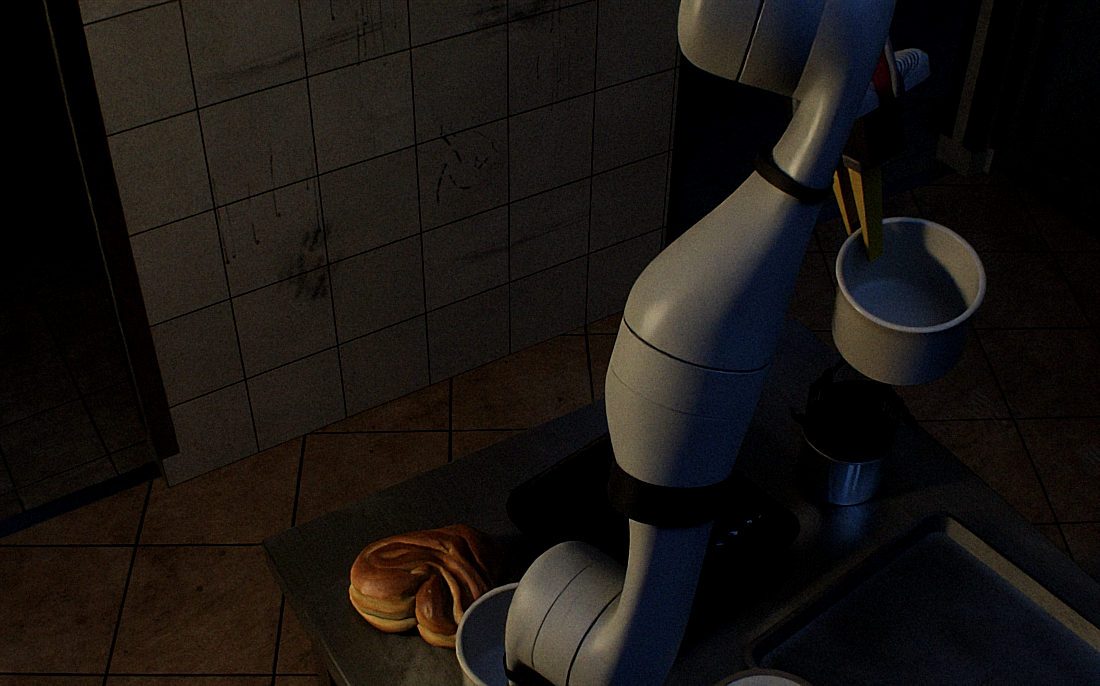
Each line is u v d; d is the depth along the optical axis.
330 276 2.464
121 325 2.344
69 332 2.926
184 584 2.373
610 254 2.844
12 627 2.291
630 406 0.743
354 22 2.163
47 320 2.964
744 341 0.712
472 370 2.824
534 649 0.835
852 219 1.121
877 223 1.101
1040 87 3.355
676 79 2.637
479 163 2.495
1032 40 3.184
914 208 3.305
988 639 1.194
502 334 2.812
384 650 1.193
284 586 1.268
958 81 3.314
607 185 2.714
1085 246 3.188
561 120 2.540
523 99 2.458
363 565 1.212
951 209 3.304
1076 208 3.318
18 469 2.594
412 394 2.766
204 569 2.401
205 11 2.004
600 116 2.588
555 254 2.753
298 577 1.258
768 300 0.704
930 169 3.444
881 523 1.310
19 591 2.354
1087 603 1.227
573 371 2.822
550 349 2.877
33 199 3.345
